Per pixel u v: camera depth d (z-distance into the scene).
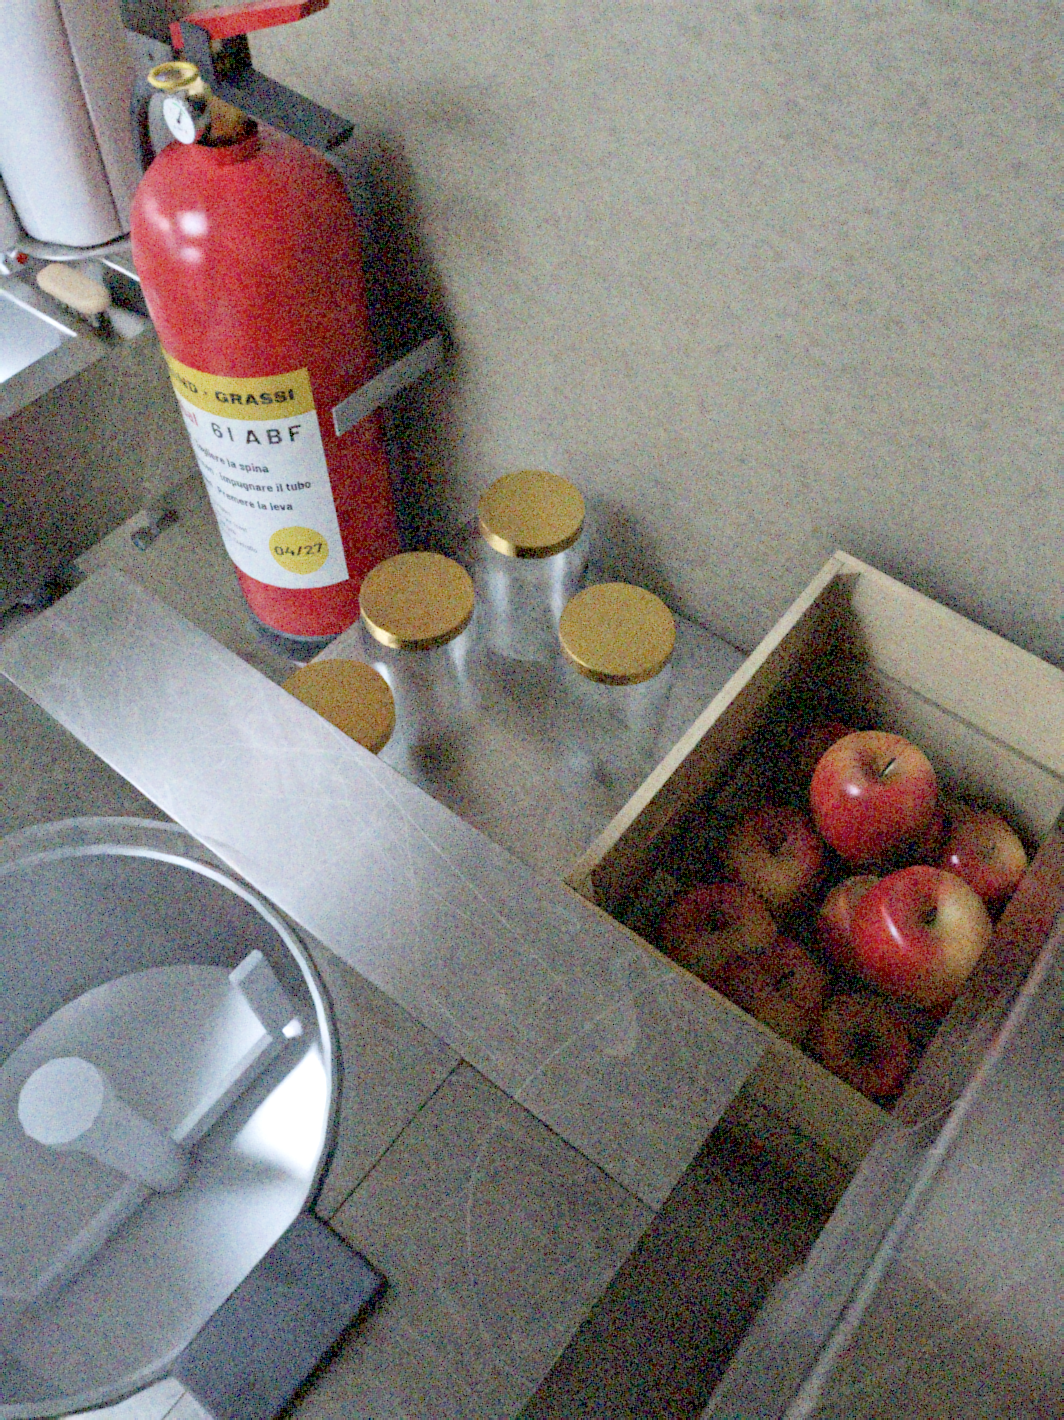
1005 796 0.691
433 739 0.769
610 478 0.783
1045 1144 0.105
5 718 0.429
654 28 0.517
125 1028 0.488
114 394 1.050
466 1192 0.331
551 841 0.724
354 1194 0.330
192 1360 0.291
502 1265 0.319
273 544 0.836
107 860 0.398
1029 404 0.528
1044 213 0.459
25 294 1.070
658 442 0.724
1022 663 0.605
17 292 1.072
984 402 0.544
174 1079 0.476
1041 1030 0.111
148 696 0.436
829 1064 0.569
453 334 0.785
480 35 0.585
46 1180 0.450
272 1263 0.306
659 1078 0.352
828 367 0.593
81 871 0.403
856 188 0.509
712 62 0.510
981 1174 0.103
